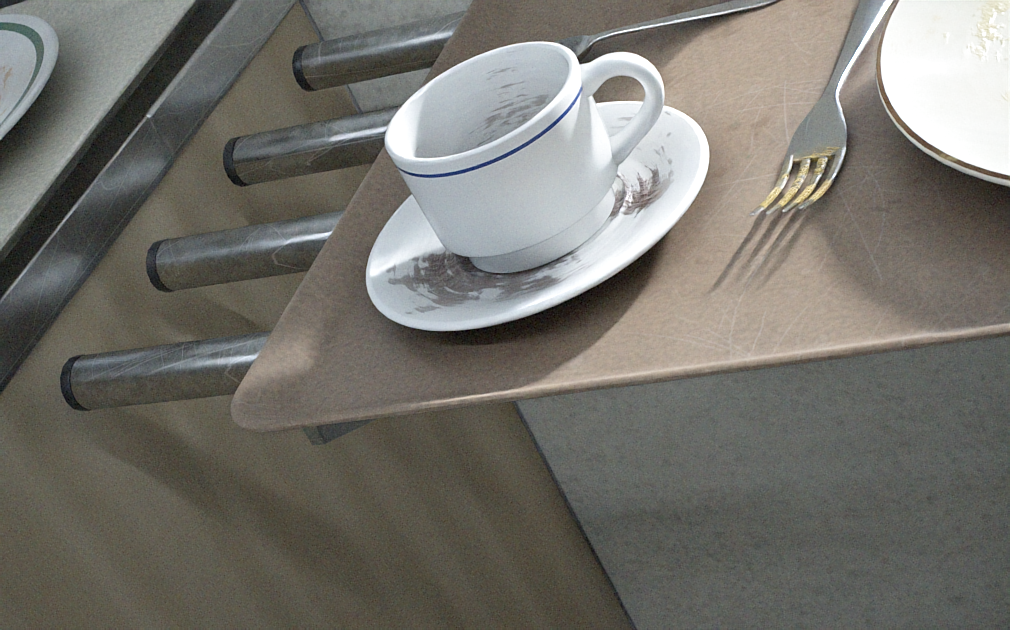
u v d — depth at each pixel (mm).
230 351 878
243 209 1092
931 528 1255
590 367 745
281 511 1090
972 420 1189
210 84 1073
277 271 954
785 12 900
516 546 1288
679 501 1315
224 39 1087
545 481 1327
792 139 802
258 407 800
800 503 1279
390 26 1150
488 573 1256
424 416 1216
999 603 1276
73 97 1072
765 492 1284
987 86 762
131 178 1011
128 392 908
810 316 714
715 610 1370
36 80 1053
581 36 945
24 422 935
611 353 746
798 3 902
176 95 1048
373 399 787
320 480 1122
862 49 838
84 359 924
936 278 701
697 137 814
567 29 976
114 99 1012
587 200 789
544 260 799
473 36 994
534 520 1310
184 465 1027
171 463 1019
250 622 1057
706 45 906
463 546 1236
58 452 951
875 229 740
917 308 692
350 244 877
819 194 760
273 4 1128
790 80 851
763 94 851
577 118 780
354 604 1136
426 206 796
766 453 1262
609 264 767
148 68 1067
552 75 821
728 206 793
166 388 897
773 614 1353
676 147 820
